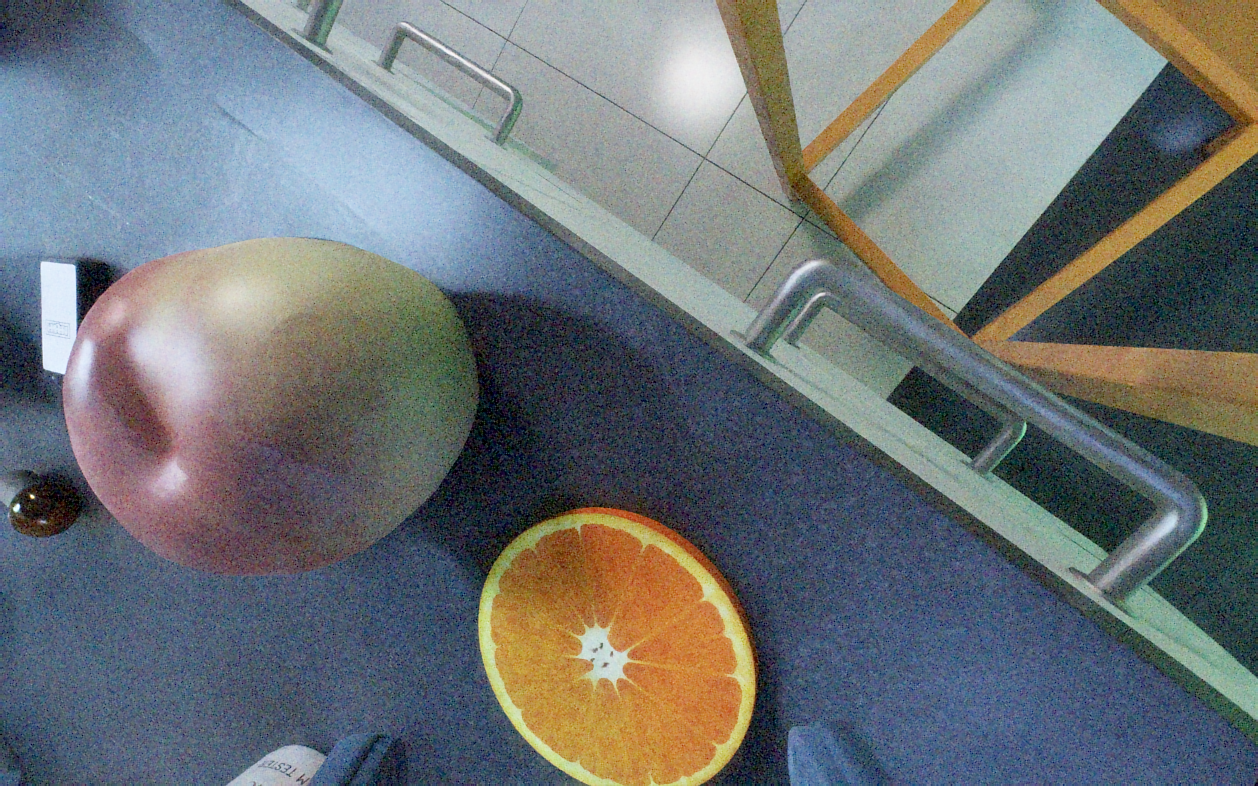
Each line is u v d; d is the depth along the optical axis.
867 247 0.820
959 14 0.754
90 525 0.244
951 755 0.122
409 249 0.166
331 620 0.191
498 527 0.162
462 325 0.139
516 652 0.156
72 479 0.246
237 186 0.192
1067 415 0.168
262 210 0.188
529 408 0.155
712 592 0.133
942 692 0.122
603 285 0.144
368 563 0.182
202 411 0.099
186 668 0.225
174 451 0.106
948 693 0.121
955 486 0.196
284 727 0.205
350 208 0.174
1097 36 0.804
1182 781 0.106
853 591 0.127
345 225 0.175
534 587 0.152
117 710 0.248
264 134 0.185
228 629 0.213
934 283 0.907
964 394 0.320
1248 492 0.779
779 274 0.997
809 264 0.193
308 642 0.196
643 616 0.141
